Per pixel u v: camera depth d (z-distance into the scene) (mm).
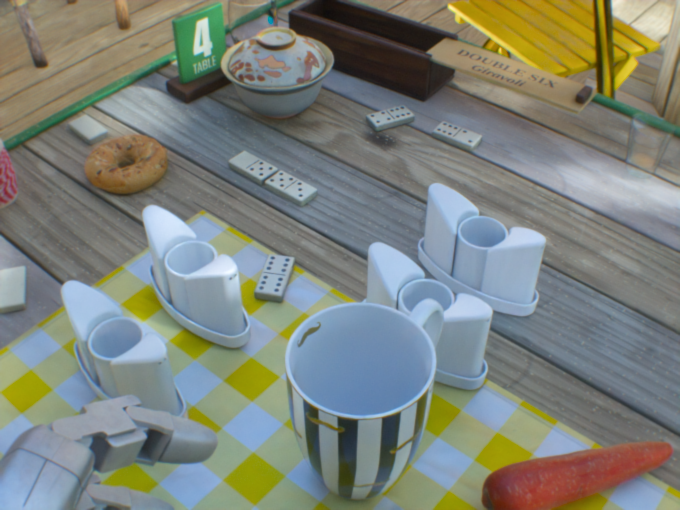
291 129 924
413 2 2847
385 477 539
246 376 660
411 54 936
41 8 2842
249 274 748
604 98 970
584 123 943
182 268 702
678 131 922
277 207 824
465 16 1790
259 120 943
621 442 613
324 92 984
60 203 826
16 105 2344
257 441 613
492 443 613
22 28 2401
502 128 930
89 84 2425
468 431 621
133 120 939
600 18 1546
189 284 651
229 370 664
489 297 707
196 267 708
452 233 698
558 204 829
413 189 844
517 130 928
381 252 649
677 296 731
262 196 834
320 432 502
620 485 583
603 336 695
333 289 734
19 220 805
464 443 613
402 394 583
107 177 818
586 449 608
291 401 516
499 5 1849
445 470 595
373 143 905
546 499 542
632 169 876
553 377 662
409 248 777
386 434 496
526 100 978
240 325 670
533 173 867
